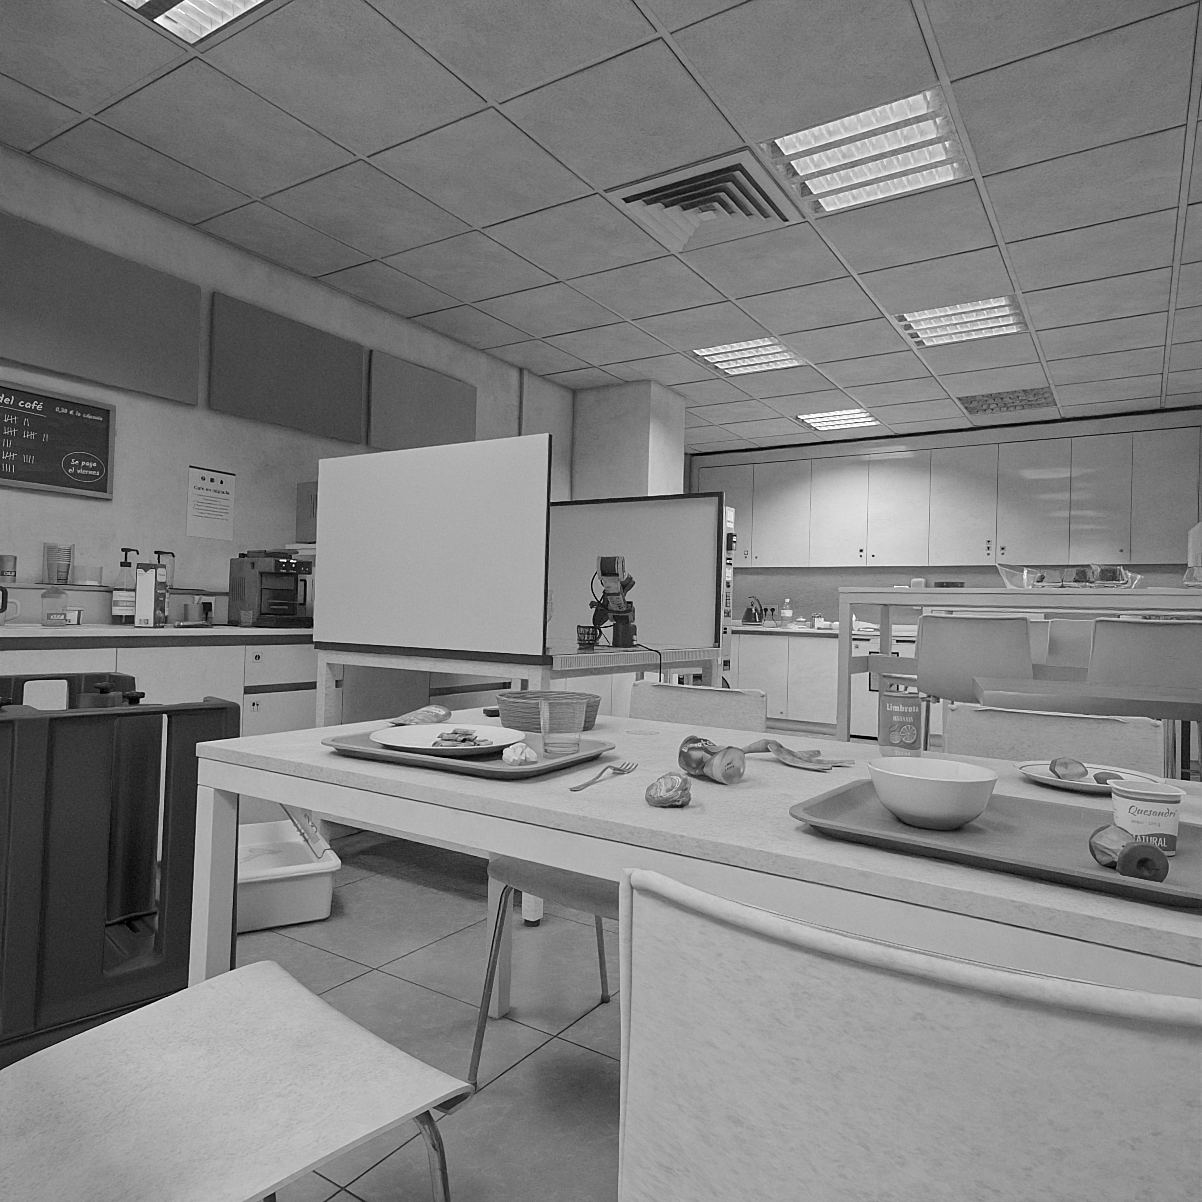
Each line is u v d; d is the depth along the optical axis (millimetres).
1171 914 691
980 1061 417
